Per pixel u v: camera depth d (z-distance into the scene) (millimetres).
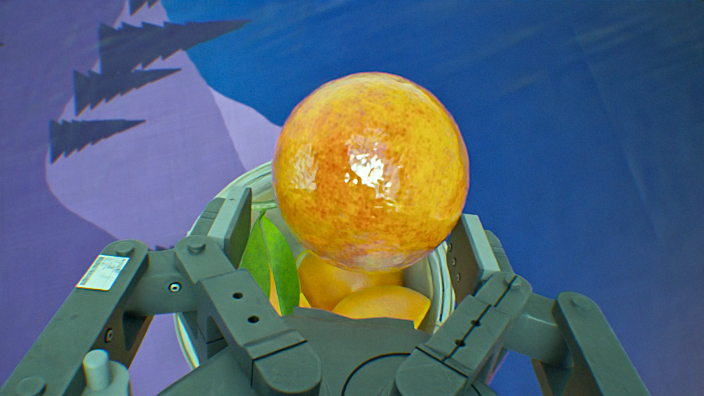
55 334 106
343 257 160
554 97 443
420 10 475
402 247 155
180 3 491
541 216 413
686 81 441
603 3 468
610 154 425
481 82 450
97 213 432
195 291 126
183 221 426
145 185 438
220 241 149
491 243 171
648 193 414
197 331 138
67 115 462
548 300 146
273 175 168
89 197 437
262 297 117
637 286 393
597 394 112
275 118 450
